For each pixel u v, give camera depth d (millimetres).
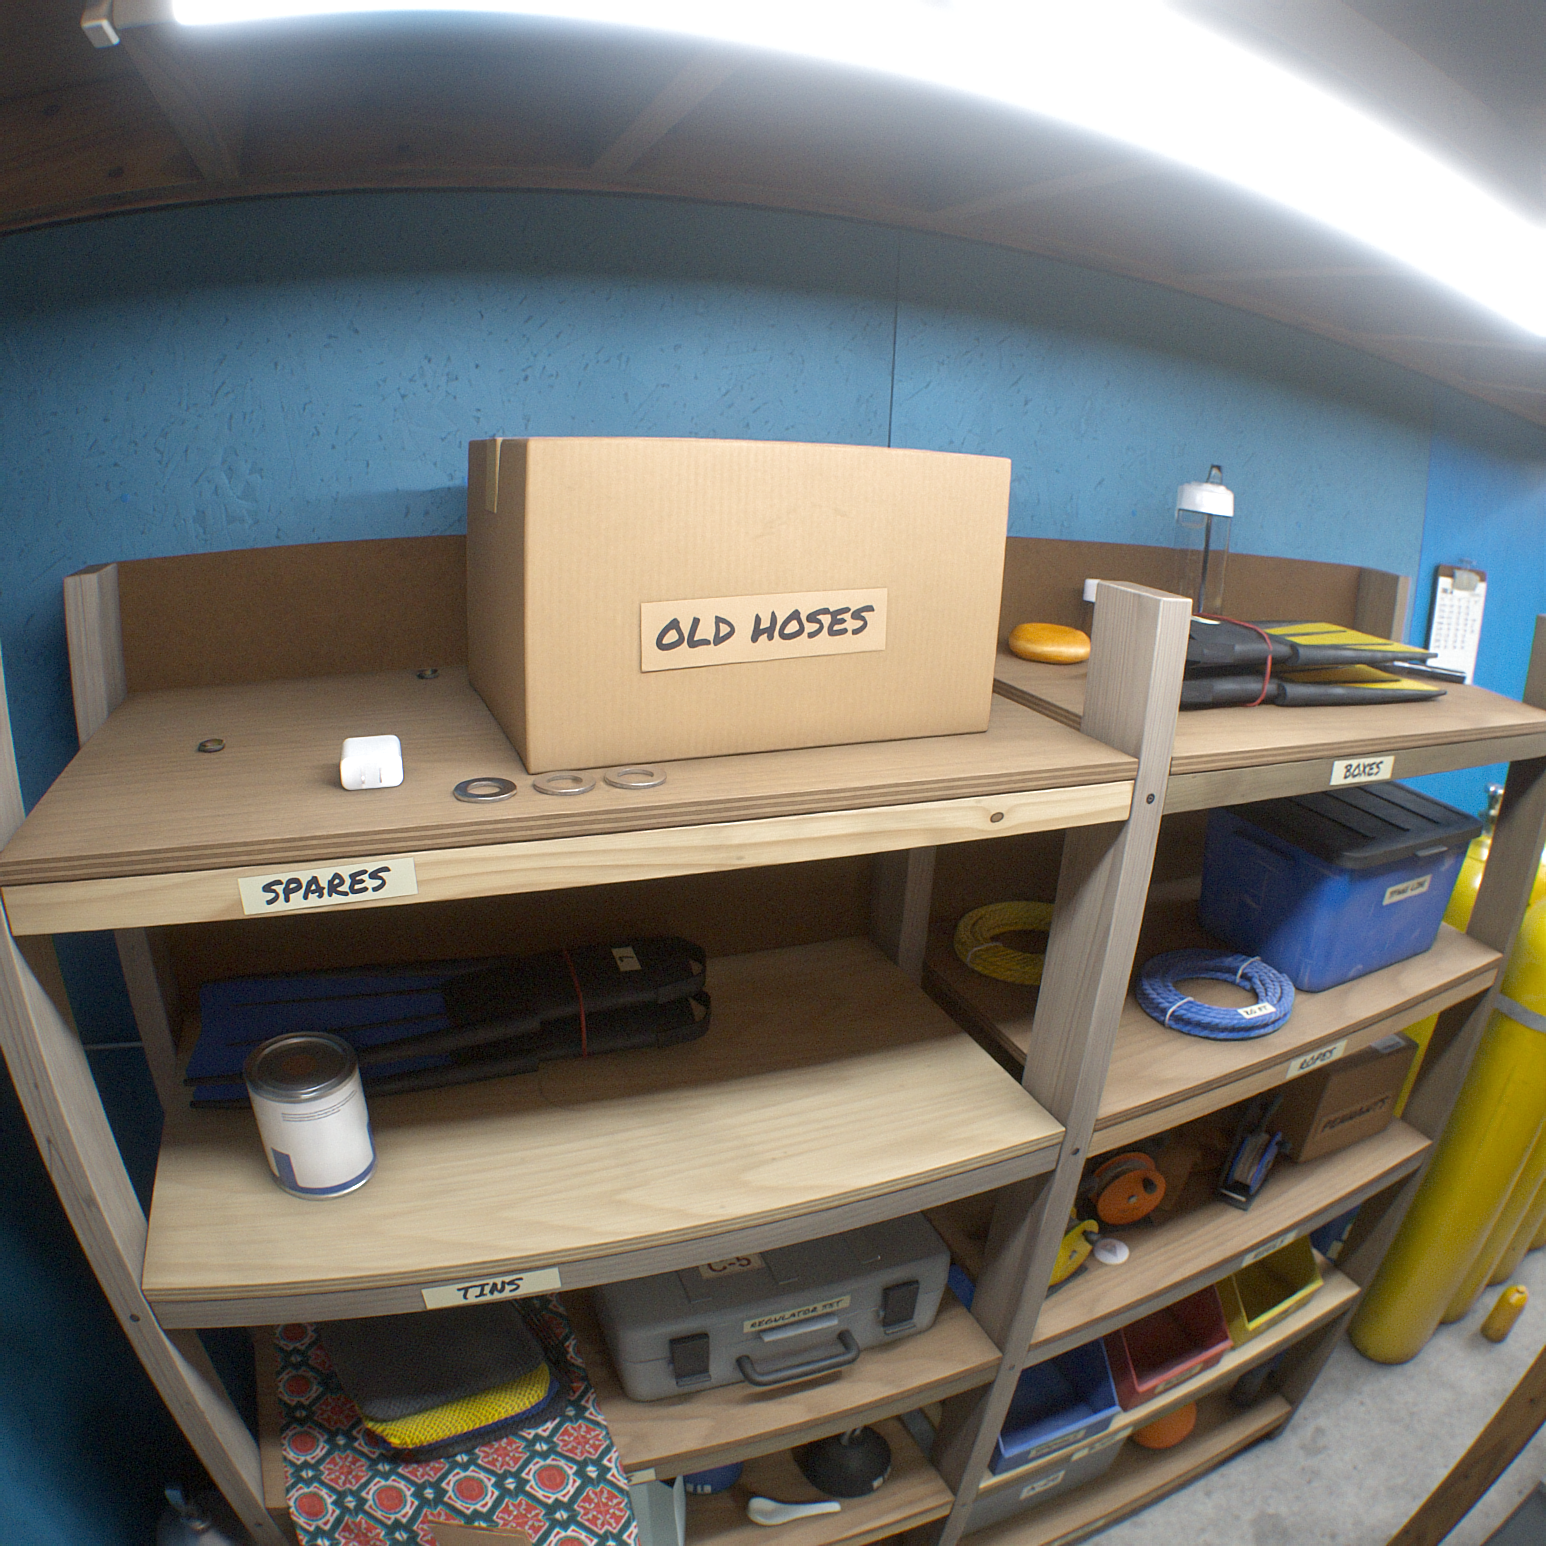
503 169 885
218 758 729
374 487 1022
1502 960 1323
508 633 756
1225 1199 1346
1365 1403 1781
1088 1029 935
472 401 1033
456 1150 887
